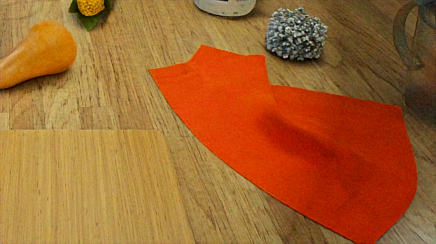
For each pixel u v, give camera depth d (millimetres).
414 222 560
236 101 700
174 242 511
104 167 590
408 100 724
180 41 843
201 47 827
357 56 809
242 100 692
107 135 632
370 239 541
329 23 888
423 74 772
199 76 759
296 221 561
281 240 541
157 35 858
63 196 556
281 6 935
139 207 545
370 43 838
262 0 953
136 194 559
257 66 761
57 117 695
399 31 867
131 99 725
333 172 610
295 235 546
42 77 766
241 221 560
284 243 539
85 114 700
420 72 776
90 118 693
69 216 535
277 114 636
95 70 780
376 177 606
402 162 628
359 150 643
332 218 562
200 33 863
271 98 667
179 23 888
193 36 855
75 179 576
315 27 782
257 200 583
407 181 604
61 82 756
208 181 605
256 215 567
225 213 569
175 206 546
